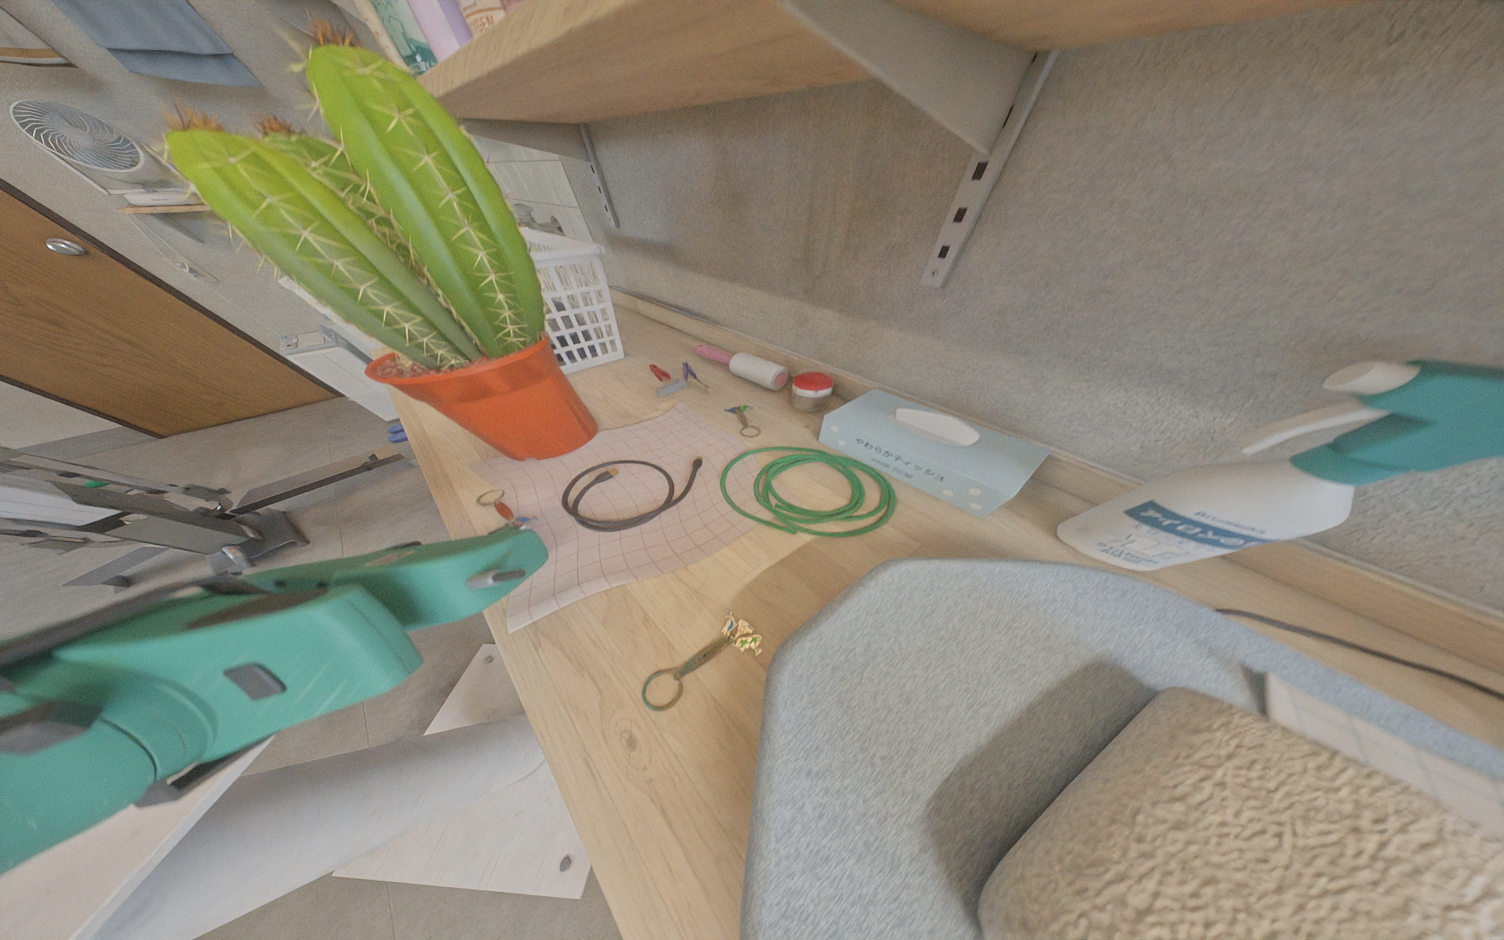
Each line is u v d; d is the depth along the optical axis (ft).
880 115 0.931
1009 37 0.589
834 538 1.087
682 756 0.686
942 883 0.412
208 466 5.033
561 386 1.221
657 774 0.666
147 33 3.097
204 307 4.902
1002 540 1.079
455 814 2.294
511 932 1.962
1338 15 0.499
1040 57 0.676
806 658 0.600
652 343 2.289
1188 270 0.745
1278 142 0.588
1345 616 0.895
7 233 3.793
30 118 3.358
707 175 1.456
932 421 1.188
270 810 1.131
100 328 4.531
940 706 0.546
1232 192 0.648
